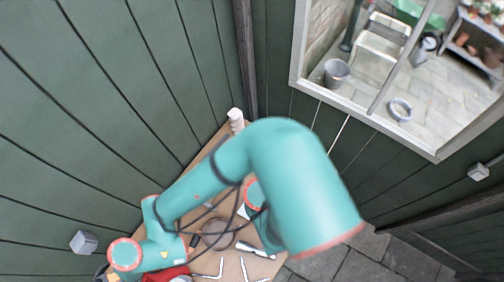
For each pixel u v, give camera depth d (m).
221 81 0.904
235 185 0.405
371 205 1.342
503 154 0.450
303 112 1.035
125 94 0.528
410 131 2.013
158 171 0.833
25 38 0.242
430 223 1.037
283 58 0.828
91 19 0.340
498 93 2.271
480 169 0.538
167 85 0.660
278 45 0.786
